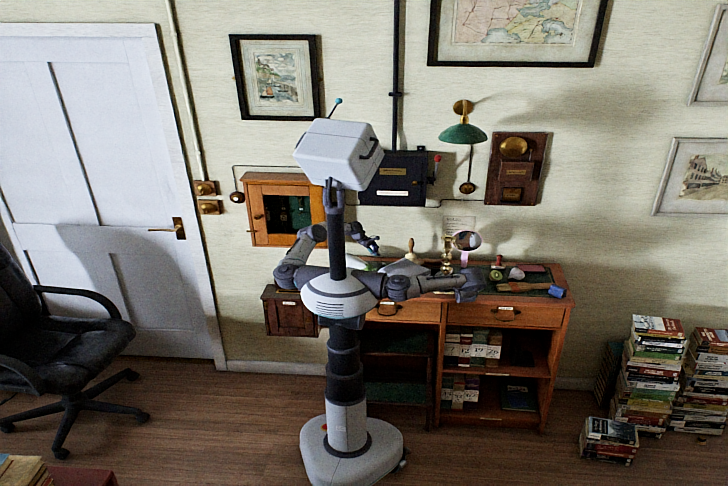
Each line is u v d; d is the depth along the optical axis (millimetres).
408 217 2662
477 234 2559
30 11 2304
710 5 2072
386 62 2283
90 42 2428
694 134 2332
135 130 2645
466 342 2624
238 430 2907
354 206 2656
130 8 2262
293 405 3058
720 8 2058
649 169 2430
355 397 2295
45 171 2810
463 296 2216
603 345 2977
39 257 3110
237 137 2519
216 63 2349
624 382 2735
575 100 2299
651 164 2417
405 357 3114
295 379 3240
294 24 2237
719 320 2824
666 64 2194
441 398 2852
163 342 3362
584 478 2625
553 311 2437
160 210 2874
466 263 2650
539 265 2660
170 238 2947
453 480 2622
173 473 2677
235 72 2341
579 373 3099
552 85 2275
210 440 2852
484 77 2281
